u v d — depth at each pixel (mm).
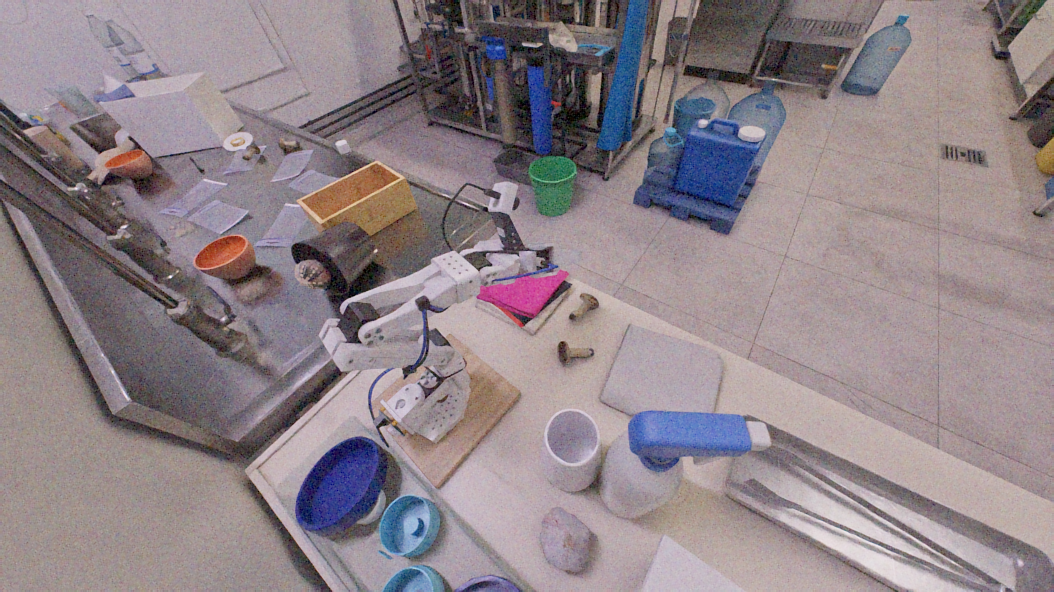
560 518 386
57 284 495
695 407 479
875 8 2531
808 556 380
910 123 2391
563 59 1628
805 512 393
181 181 990
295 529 427
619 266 1732
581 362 549
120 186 1000
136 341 519
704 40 2882
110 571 230
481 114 2452
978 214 1785
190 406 468
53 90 1520
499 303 618
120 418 383
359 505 394
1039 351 1301
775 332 1435
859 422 463
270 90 2152
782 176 2107
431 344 395
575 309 616
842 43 2434
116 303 597
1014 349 1313
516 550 402
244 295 678
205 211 880
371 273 691
